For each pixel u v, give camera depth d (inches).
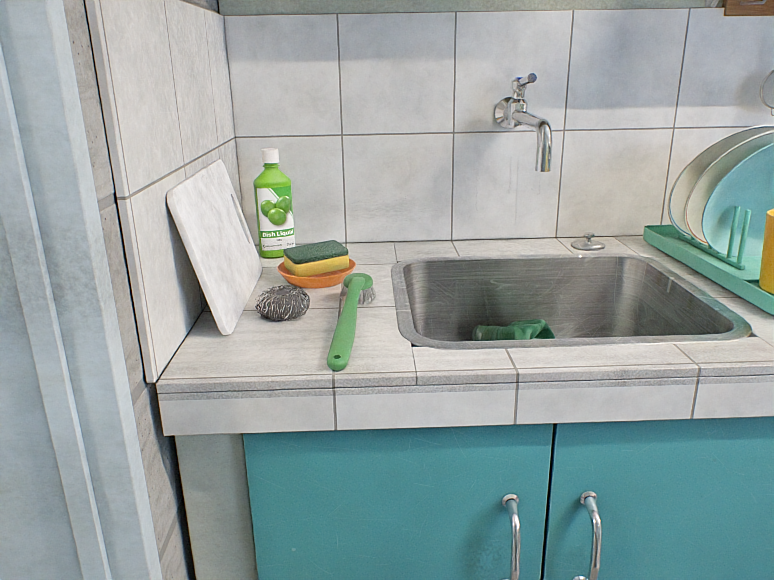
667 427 28.69
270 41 42.25
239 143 44.43
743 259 40.59
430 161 45.28
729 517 30.51
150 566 26.12
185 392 26.86
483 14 42.11
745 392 27.66
